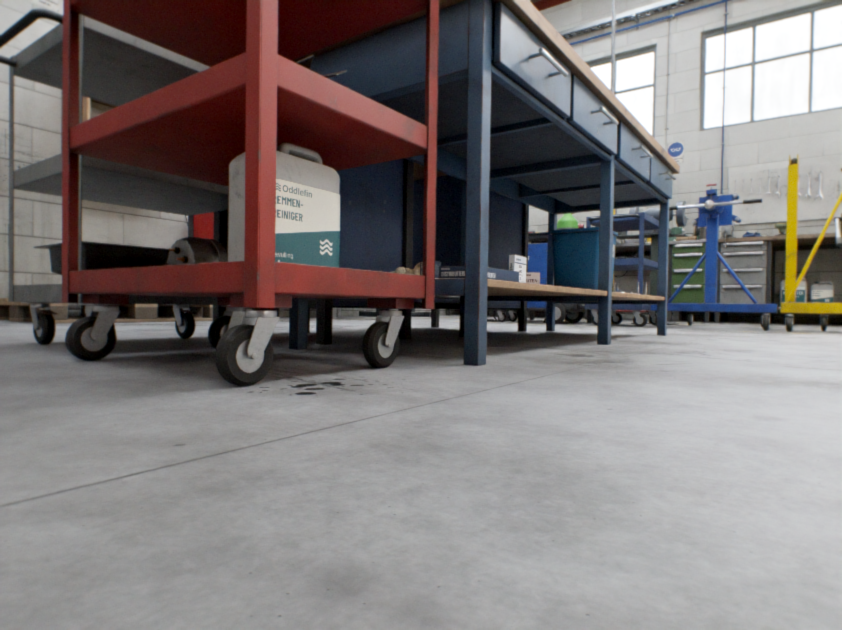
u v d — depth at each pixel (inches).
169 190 63.44
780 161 237.63
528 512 13.90
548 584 10.30
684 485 16.23
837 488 16.18
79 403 27.69
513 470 17.46
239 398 29.86
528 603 9.63
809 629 8.97
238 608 9.33
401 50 52.97
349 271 38.14
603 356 59.59
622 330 132.36
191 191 63.82
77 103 48.53
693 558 11.47
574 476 16.94
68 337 45.62
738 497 15.26
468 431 22.82
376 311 244.65
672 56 263.12
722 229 221.69
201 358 50.86
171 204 72.53
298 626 8.84
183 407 27.06
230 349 32.93
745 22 246.82
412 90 53.60
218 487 15.42
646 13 267.88
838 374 45.83
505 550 11.71
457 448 20.06
